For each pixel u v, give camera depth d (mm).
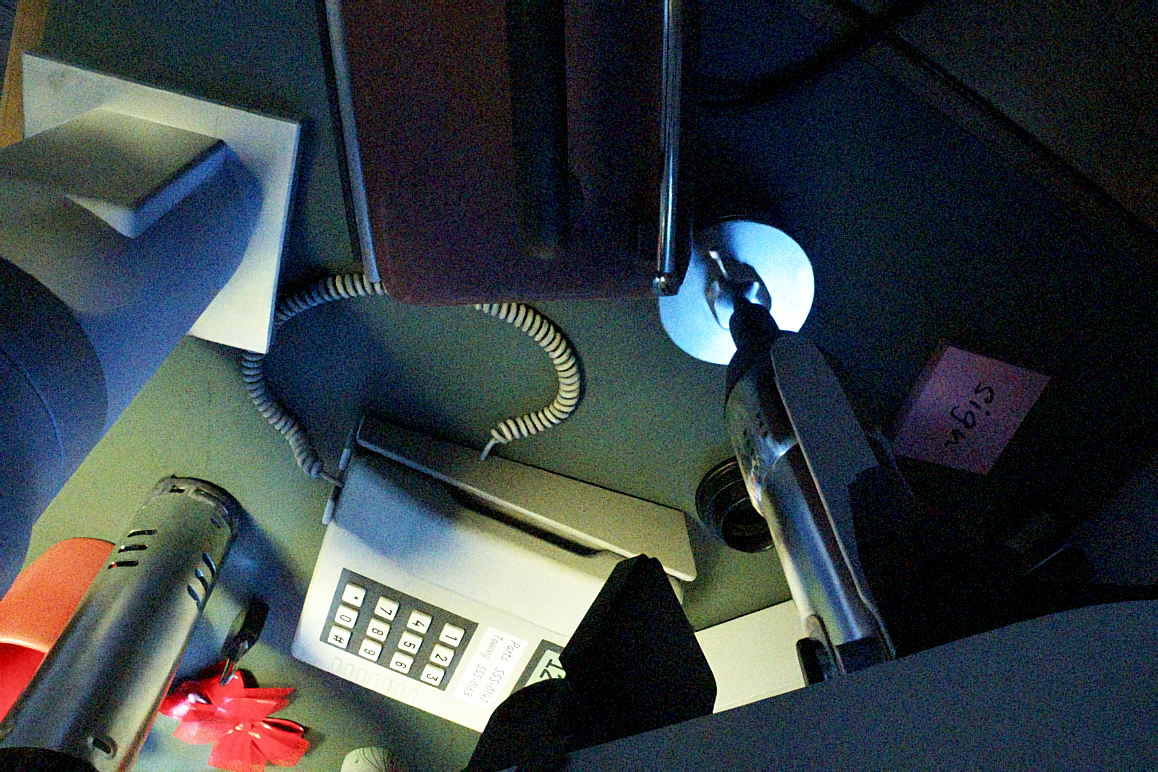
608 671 110
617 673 110
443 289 218
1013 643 56
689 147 204
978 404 443
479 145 197
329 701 564
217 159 329
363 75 188
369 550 445
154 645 356
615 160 202
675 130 186
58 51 321
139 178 277
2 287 205
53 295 219
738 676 482
